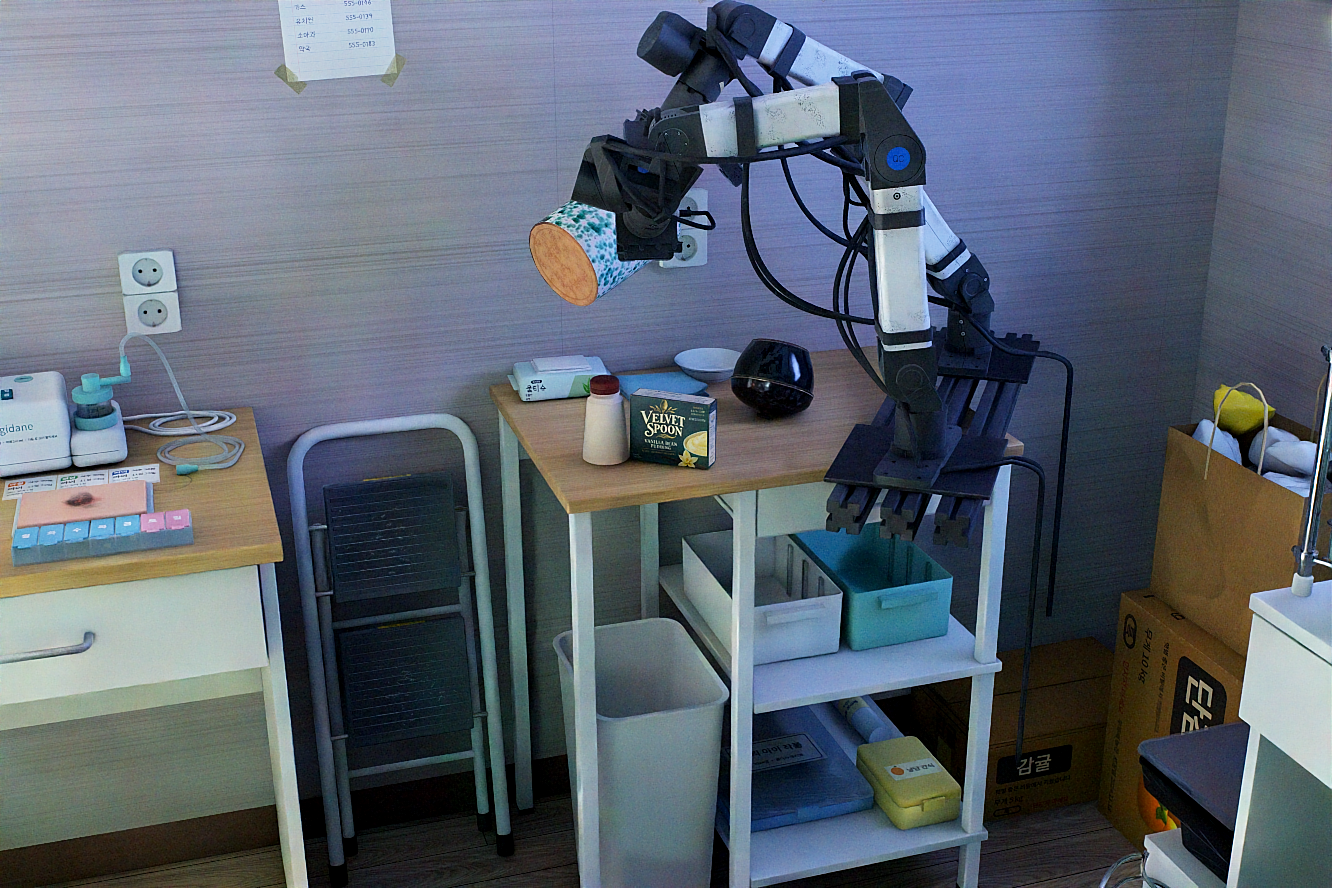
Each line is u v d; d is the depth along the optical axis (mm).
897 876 2416
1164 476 2358
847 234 2246
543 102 2232
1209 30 2525
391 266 2244
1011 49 2429
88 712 2286
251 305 2201
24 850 2369
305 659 2408
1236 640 2248
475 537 2369
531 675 2540
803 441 2115
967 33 2397
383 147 2184
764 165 2367
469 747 2549
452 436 2360
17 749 2314
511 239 2285
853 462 1915
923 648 2269
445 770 2550
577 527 1954
